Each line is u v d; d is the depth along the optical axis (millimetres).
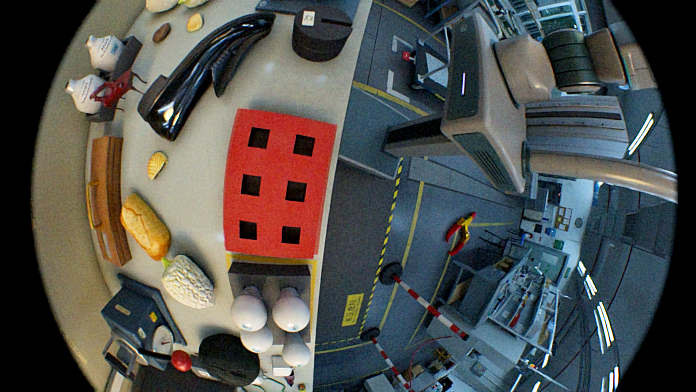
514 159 207
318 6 155
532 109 231
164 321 147
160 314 144
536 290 1708
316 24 165
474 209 1910
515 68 138
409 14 1083
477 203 1925
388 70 1123
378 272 1399
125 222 100
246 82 202
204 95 174
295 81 235
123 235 108
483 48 148
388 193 1291
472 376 2123
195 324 203
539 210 2379
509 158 194
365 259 1314
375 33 1011
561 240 2267
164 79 85
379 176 1023
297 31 165
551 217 2730
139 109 77
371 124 877
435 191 1511
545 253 2791
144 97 74
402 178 1328
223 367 153
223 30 100
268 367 295
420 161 1376
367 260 1323
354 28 246
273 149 212
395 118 929
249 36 137
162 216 170
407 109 1248
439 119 569
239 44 136
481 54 152
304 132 224
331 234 1165
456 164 1595
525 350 841
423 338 2198
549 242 2675
